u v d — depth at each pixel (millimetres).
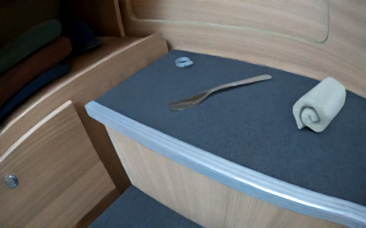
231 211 319
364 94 296
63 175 392
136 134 302
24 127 314
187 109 331
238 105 324
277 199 198
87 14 696
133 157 428
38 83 417
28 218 312
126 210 485
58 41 450
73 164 410
